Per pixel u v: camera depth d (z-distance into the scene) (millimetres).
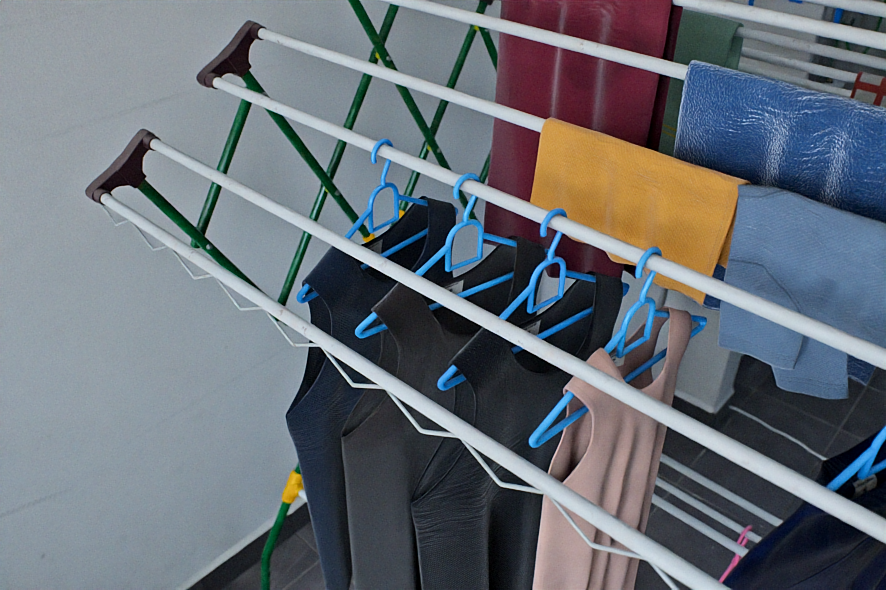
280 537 2168
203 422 1784
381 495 1056
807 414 2671
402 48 1810
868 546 770
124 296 1494
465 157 2162
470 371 843
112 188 1153
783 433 2581
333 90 1699
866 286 719
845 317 743
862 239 703
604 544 957
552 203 948
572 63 1086
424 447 1065
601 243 804
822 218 724
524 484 1004
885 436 659
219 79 1185
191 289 1612
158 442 1702
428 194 2099
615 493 909
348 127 1500
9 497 1466
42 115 1244
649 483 1002
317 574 2102
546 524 882
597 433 824
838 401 2729
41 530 1551
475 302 1055
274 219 1713
